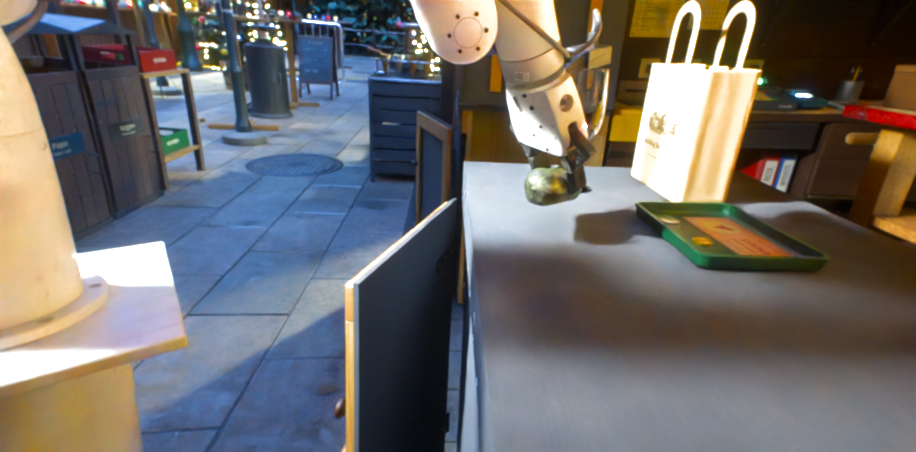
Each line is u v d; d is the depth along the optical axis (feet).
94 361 1.334
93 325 1.466
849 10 7.625
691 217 2.631
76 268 1.533
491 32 1.657
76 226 8.807
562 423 1.223
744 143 6.683
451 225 3.627
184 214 10.176
